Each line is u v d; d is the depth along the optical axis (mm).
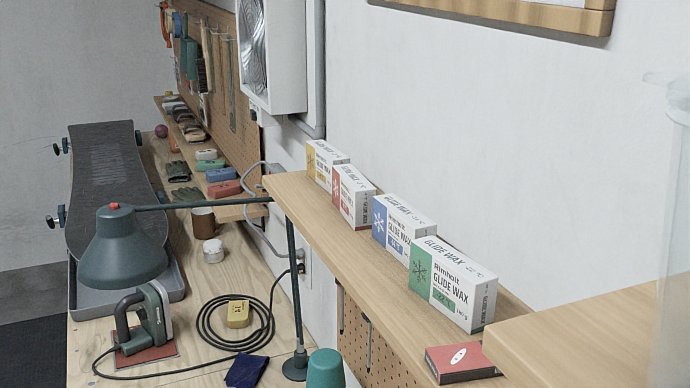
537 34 599
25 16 2879
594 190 559
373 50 950
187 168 2592
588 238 575
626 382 288
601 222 557
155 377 1361
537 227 642
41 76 2998
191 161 2126
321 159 986
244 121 1766
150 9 3086
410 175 895
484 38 680
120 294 1678
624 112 514
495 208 708
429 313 657
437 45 774
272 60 1219
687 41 450
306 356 1368
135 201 1939
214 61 2061
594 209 562
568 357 305
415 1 778
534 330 327
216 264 1849
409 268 699
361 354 1133
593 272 575
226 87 1937
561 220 606
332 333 1357
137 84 3192
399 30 862
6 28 2866
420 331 626
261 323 1550
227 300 1660
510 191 677
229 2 1827
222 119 2079
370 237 830
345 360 1226
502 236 703
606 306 349
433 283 662
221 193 1808
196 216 1966
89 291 1692
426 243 679
